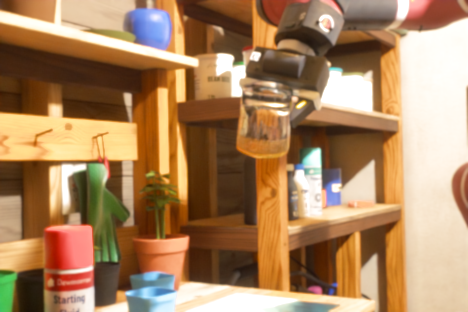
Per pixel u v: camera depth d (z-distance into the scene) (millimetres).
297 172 1739
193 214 1842
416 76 2264
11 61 1172
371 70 2358
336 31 879
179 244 1355
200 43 1830
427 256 2240
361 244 2376
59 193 1315
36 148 1241
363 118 1916
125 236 1459
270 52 883
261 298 1279
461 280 2176
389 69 2250
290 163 2346
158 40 1406
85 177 1327
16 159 1199
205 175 1818
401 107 2256
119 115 1612
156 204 1381
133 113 1513
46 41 1151
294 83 872
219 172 2016
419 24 1243
